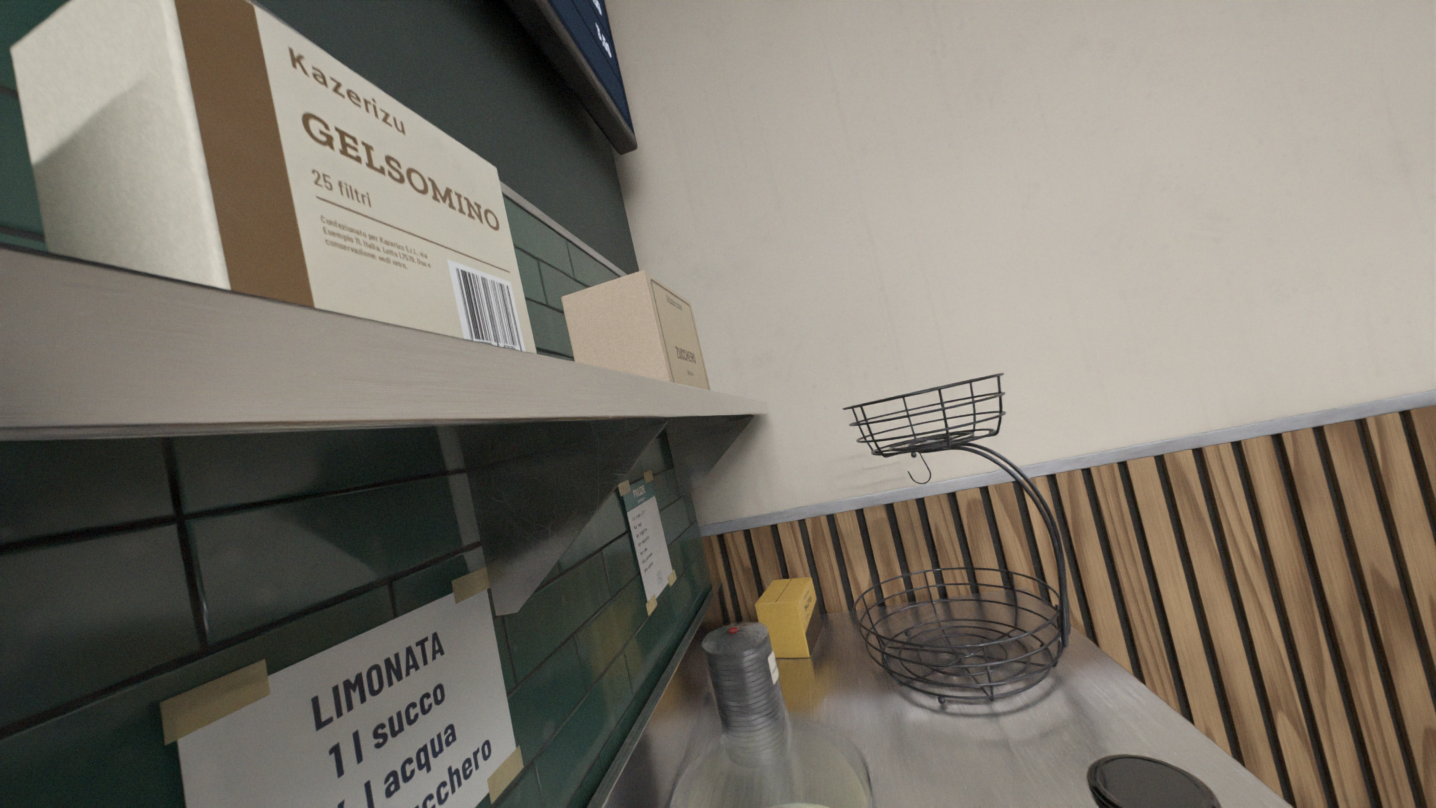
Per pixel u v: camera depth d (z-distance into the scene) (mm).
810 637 857
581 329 512
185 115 125
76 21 135
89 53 134
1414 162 804
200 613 229
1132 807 301
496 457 326
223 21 138
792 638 843
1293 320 841
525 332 240
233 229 128
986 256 940
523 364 158
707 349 1058
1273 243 845
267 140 142
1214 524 873
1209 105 862
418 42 495
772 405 1030
